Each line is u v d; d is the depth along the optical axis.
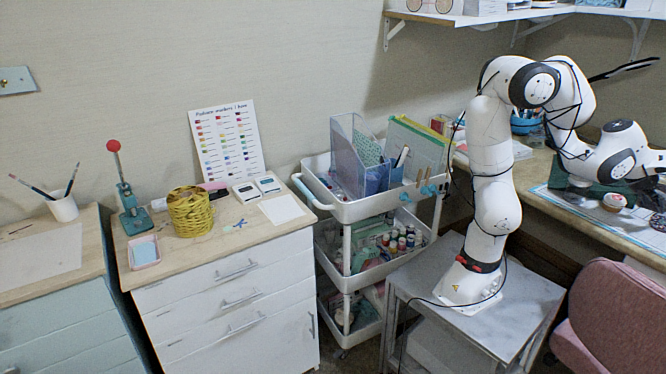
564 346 1.198
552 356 1.547
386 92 1.561
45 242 0.968
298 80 1.327
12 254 0.929
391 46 1.471
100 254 0.925
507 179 1.040
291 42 1.252
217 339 1.169
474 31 1.670
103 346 0.988
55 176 1.064
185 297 1.035
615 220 1.233
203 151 1.236
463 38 1.654
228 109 1.237
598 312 1.001
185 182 1.274
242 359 1.272
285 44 1.245
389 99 1.586
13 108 0.948
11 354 0.870
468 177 2.156
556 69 0.847
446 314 1.128
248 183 1.288
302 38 1.266
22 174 1.020
